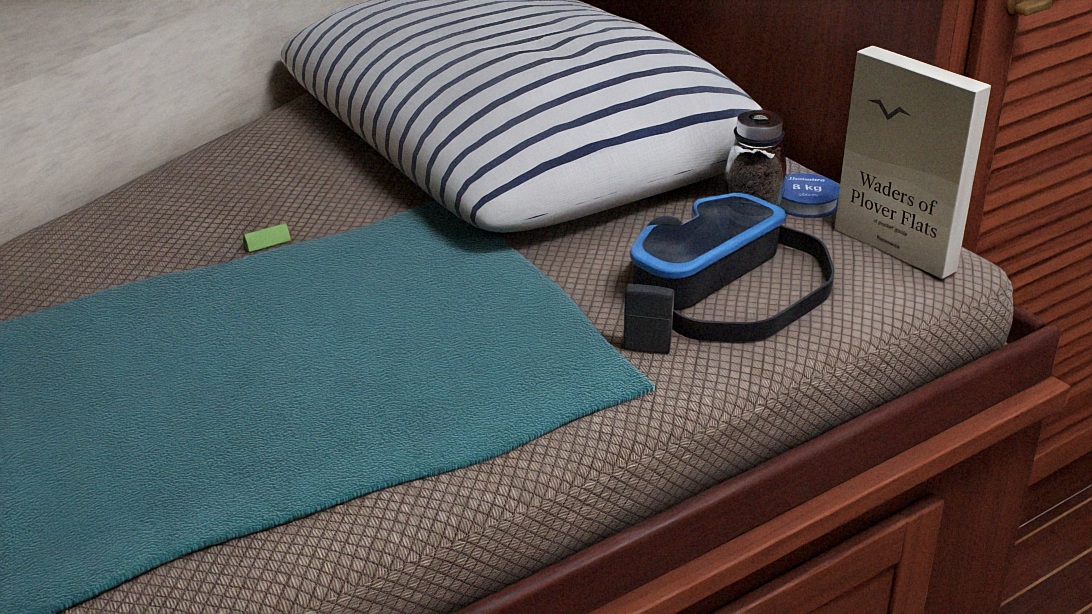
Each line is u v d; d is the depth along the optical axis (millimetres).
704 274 1121
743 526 1056
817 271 1177
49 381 1045
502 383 1035
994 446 1236
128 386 1038
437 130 1246
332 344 1084
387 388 1031
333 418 998
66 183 1350
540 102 1244
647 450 996
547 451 975
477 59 1301
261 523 899
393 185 1337
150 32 1426
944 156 1118
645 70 1289
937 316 1143
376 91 1332
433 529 913
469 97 1257
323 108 1500
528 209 1180
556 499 956
